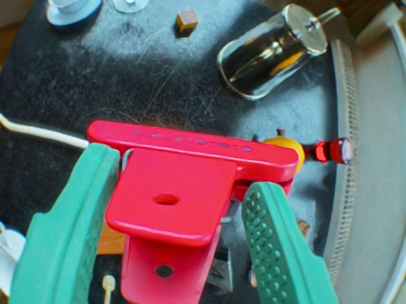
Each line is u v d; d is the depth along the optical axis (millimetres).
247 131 426
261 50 303
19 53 287
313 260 53
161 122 378
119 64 357
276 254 57
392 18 362
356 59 633
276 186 80
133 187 54
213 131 405
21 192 292
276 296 51
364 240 536
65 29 322
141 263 62
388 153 504
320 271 50
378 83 542
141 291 54
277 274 54
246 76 363
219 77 414
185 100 392
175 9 392
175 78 388
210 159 83
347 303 498
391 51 458
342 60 603
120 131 99
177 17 372
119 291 338
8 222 274
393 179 473
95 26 342
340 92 614
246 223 80
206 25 411
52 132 311
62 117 324
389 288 332
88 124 339
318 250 482
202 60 405
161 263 65
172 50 388
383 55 500
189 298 55
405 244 343
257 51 310
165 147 89
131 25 364
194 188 59
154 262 63
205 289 389
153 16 378
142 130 103
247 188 92
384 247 446
